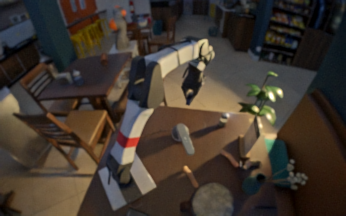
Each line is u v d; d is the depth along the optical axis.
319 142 0.527
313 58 2.411
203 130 0.689
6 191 0.994
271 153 0.757
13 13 2.614
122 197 0.470
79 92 0.982
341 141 0.418
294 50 2.541
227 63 2.760
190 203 0.343
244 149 0.575
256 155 0.570
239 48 3.166
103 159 0.594
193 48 0.415
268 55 2.768
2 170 1.174
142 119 0.398
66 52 2.368
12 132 0.998
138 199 0.474
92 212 0.430
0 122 0.864
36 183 1.134
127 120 0.389
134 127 0.391
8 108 0.925
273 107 1.811
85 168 1.308
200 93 2.079
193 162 0.575
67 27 2.284
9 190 1.012
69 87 1.050
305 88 2.136
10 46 2.889
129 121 0.385
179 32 4.532
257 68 2.626
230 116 0.744
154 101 0.371
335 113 0.477
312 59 2.436
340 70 0.460
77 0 3.692
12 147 1.009
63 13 3.996
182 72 2.526
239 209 0.424
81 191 1.133
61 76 1.016
